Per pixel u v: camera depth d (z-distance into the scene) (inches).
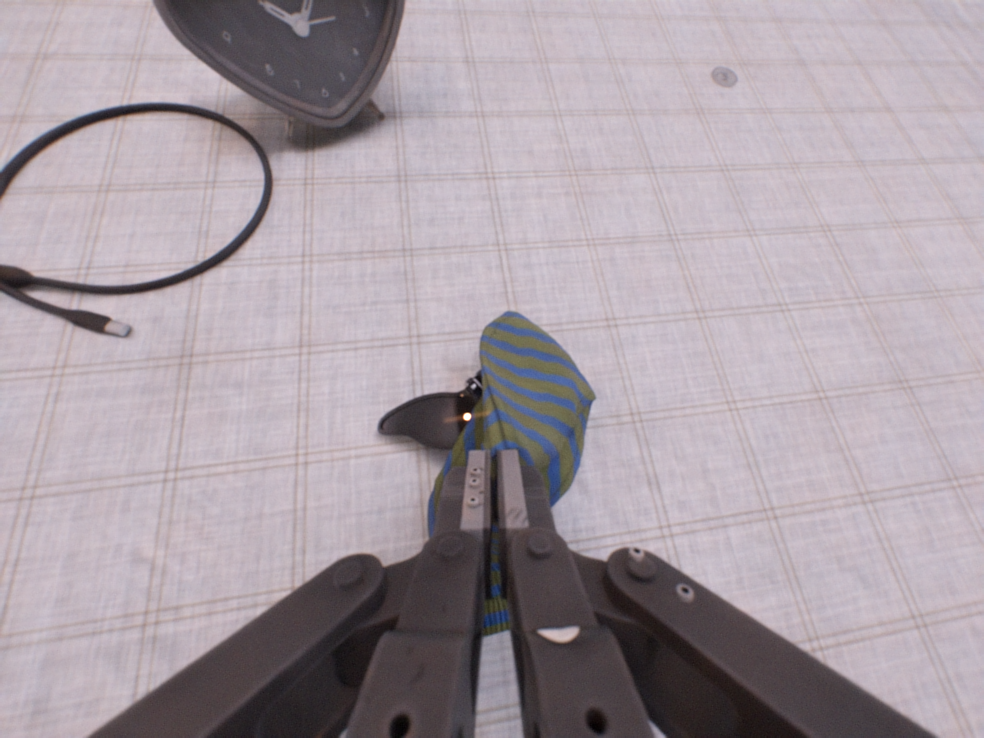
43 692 5.64
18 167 8.49
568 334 8.44
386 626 2.40
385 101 10.32
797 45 12.96
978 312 9.73
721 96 11.68
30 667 5.72
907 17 14.21
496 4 12.20
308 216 8.86
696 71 11.98
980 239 10.63
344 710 2.35
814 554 7.33
